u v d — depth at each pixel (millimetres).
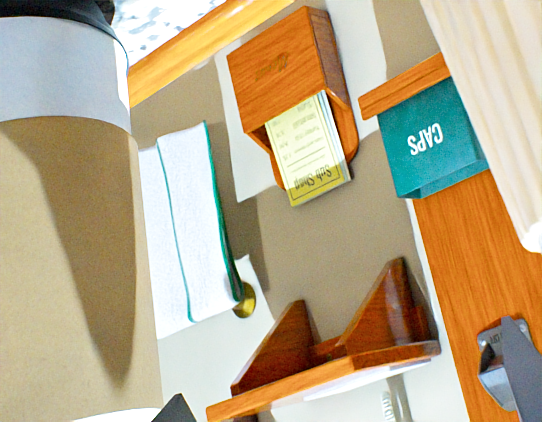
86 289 207
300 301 1388
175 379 1548
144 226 233
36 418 198
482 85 91
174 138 1450
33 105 212
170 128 1568
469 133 1152
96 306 208
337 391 1280
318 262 1384
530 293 1170
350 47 1359
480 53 88
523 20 80
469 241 1221
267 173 1444
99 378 204
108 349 207
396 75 1313
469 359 1217
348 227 1354
